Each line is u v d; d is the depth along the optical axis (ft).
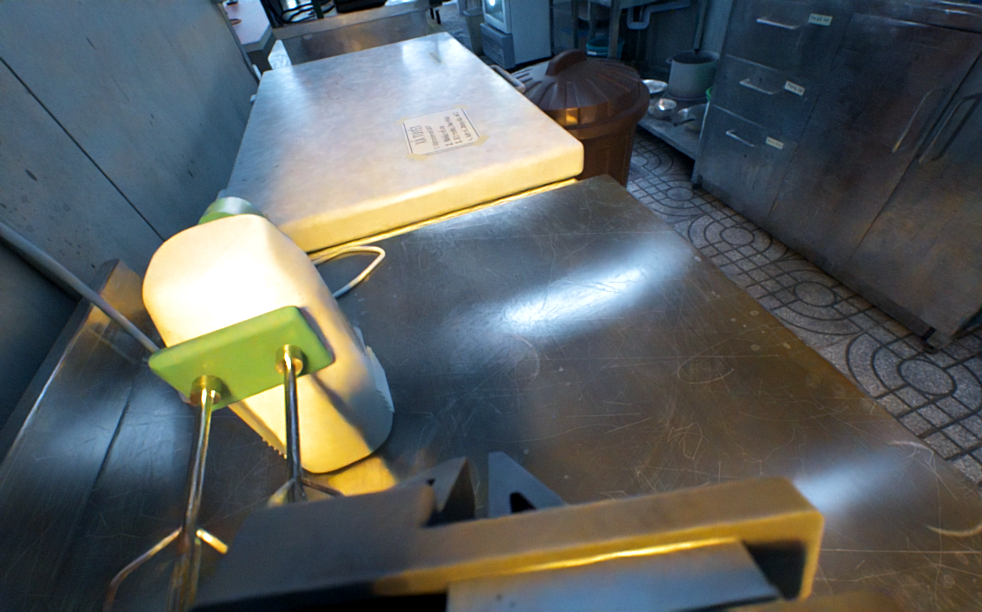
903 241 3.982
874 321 4.511
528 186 2.207
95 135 1.731
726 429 0.997
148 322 1.484
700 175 6.515
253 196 2.165
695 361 1.141
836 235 4.598
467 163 2.140
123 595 0.897
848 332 4.451
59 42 1.703
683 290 1.333
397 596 0.198
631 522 0.186
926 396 3.859
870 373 4.088
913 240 3.899
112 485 1.086
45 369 1.093
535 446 1.023
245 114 3.808
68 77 1.687
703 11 7.707
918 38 3.398
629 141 4.309
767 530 0.181
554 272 1.468
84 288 0.860
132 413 1.246
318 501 0.225
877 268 4.292
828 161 4.421
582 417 1.063
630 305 1.315
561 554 0.179
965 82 3.216
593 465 0.974
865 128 3.982
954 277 3.686
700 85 7.619
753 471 0.922
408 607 0.197
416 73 3.373
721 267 5.375
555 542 0.182
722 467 0.936
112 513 1.031
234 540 0.208
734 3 4.943
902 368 4.085
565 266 1.483
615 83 3.949
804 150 4.637
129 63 2.169
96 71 1.877
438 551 0.186
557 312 1.331
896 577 0.764
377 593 0.181
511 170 2.109
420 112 2.739
